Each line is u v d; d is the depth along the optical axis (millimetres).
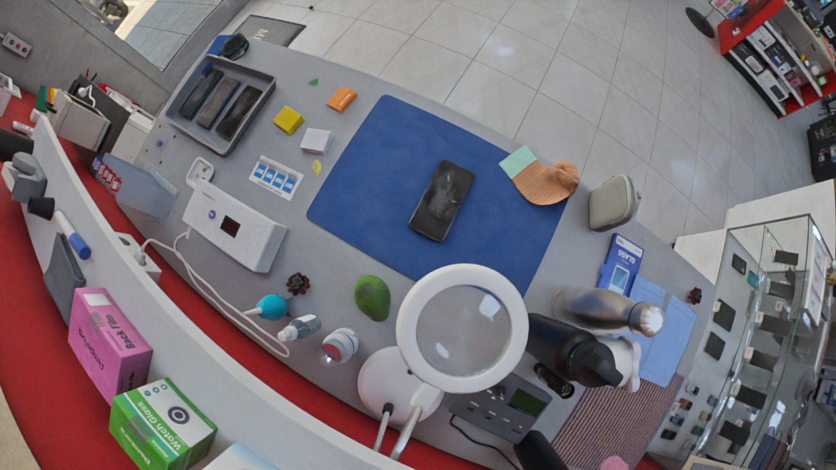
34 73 472
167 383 171
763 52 1207
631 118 1527
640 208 1457
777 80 1313
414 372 276
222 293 533
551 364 338
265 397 180
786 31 924
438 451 487
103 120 532
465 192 540
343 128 570
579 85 1552
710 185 1474
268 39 1619
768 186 1475
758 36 1142
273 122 564
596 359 259
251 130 575
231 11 1615
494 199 547
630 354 328
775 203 978
